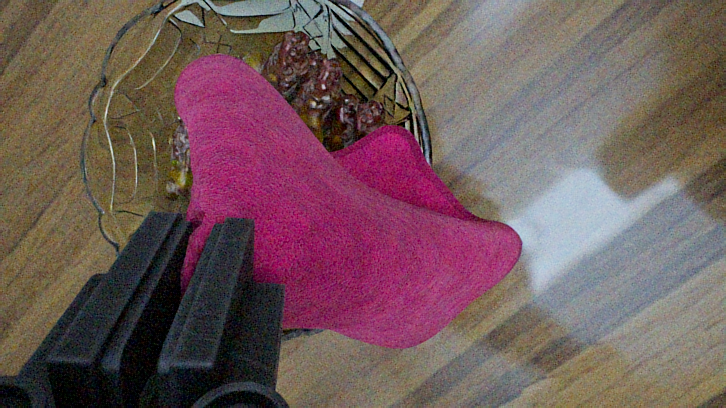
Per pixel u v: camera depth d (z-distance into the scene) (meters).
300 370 0.350
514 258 0.240
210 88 0.156
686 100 0.282
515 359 0.319
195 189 0.108
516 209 0.308
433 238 0.172
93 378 0.056
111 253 0.369
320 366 0.347
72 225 0.373
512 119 0.302
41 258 0.382
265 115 0.153
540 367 0.316
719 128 0.280
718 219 0.286
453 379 0.329
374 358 0.338
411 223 0.166
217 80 0.162
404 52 0.310
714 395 0.298
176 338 0.061
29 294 0.389
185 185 0.310
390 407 0.340
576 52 0.290
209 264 0.075
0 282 0.393
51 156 0.370
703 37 0.276
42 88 0.364
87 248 0.373
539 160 0.301
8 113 0.372
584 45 0.289
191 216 0.120
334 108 0.303
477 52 0.301
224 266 0.075
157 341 0.074
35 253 0.383
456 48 0.303
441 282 0.179
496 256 0.218
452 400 0.331
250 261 0.091
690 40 0.278
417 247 0.160
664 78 0.283
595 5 0.285
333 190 0.145
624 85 0.287
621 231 0.297
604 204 0.297
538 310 0.312
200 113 0.138
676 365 0.300
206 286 0.070
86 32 0.352
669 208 0.290
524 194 0.306
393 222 0.157
